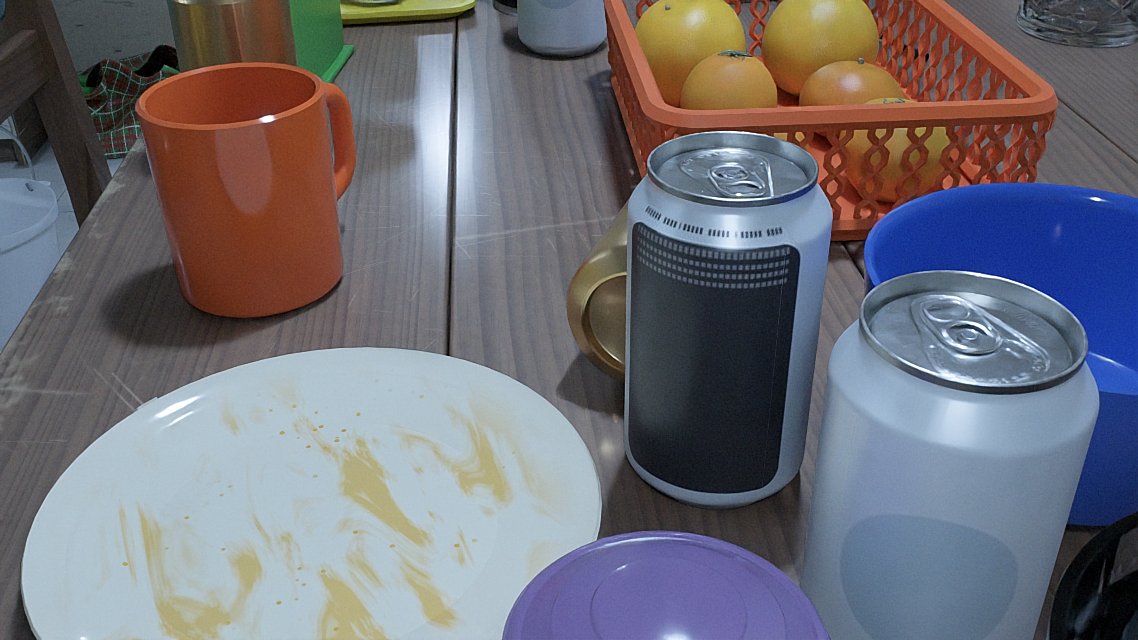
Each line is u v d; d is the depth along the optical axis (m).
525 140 0.698
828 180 0.558
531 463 0.409
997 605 0.287
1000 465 0.262
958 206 0.440
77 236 0.597
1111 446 0.336
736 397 0.370
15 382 0.481
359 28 0.898
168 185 0.490
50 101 1.080
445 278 0.554
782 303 0.355
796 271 0.351
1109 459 0.340
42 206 1.864
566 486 0.393
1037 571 0.287
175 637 0.346
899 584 0.288
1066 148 0.678
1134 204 0.429
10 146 2.558
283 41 0.638
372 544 0.382
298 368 0.456
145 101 0.497
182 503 0.401
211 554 0.379
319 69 0.778
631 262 0.372
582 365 0.487
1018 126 0.583
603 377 0.479
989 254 0.451
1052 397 0.263
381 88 0.780
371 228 0.600
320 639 0.346
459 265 0.564
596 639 0.262
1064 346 0.279
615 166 0.663
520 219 0.606
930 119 0.536
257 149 0.477
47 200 1.859
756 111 0.533
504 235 0.591
